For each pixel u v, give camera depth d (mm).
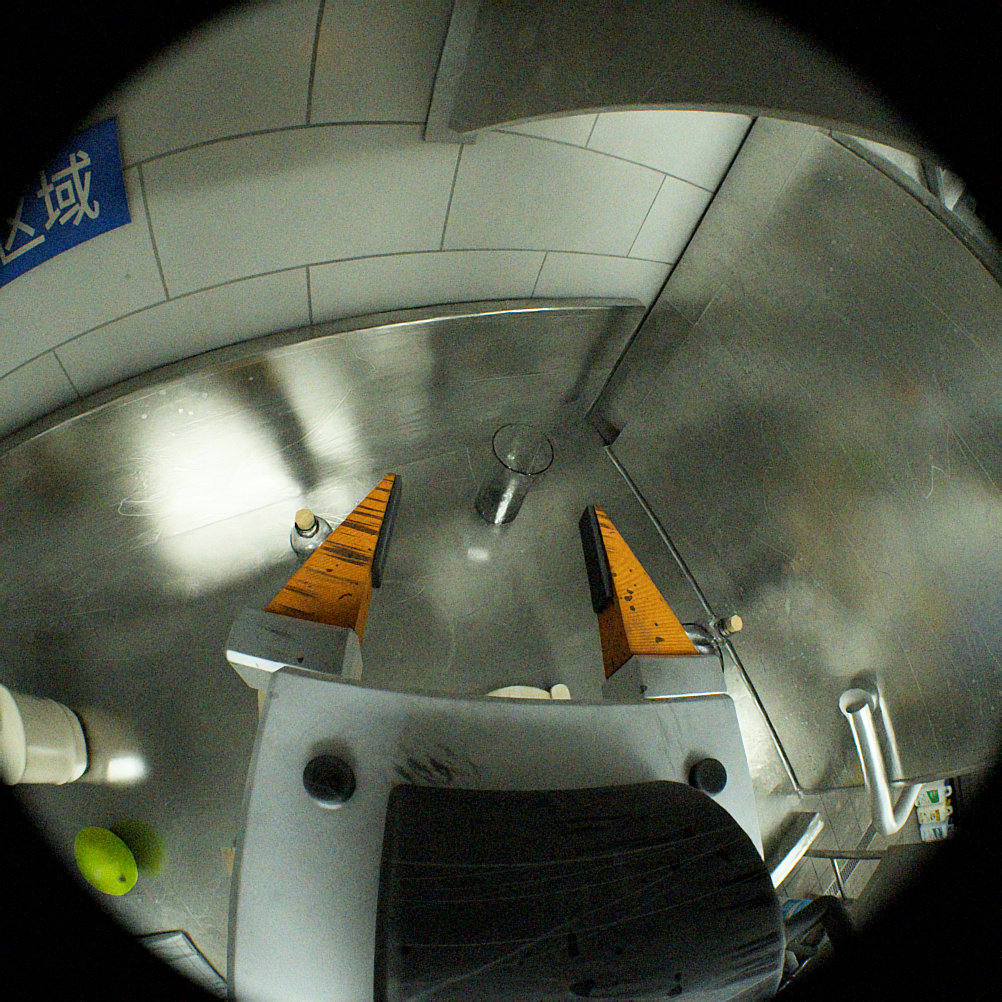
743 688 414
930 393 179
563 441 541
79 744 194
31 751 127
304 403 310
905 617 229
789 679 361
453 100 163
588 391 509
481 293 325
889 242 163
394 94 149
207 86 92
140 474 262
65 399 181
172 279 178
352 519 94
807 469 304
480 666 370
